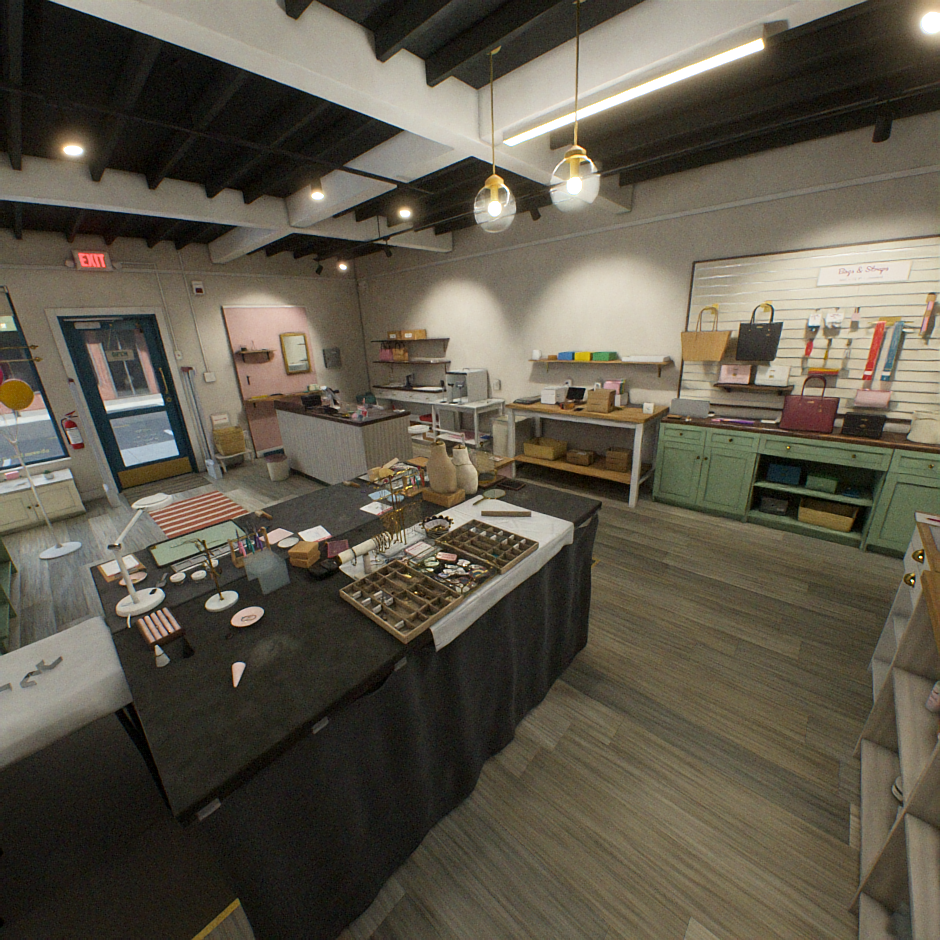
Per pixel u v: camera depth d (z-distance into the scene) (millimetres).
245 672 1066
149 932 1206
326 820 1034
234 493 4834
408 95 1870
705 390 3796
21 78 1641
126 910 1257
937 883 863
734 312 3481
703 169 3339
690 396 3910
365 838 1179
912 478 2701
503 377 5377
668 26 1550
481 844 1408
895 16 1599
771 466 3369
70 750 1793
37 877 1339
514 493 2139
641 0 1575
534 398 4648
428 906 1253
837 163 2807
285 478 5219
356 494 2230
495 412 5641
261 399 5933
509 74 2023
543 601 1725
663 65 1629
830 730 1721
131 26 1242
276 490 4863
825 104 2335
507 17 1589
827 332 3098
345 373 7078
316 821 1014
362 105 1808
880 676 1851
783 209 3077
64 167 2636
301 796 967
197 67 1832
